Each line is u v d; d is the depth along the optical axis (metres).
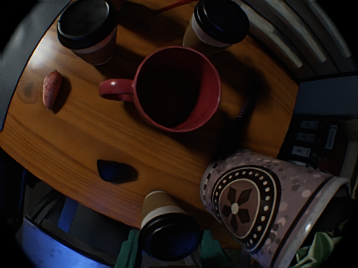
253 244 0.131
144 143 0.247
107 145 0.235
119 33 0.222
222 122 0.272
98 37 0.129
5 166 0.320
